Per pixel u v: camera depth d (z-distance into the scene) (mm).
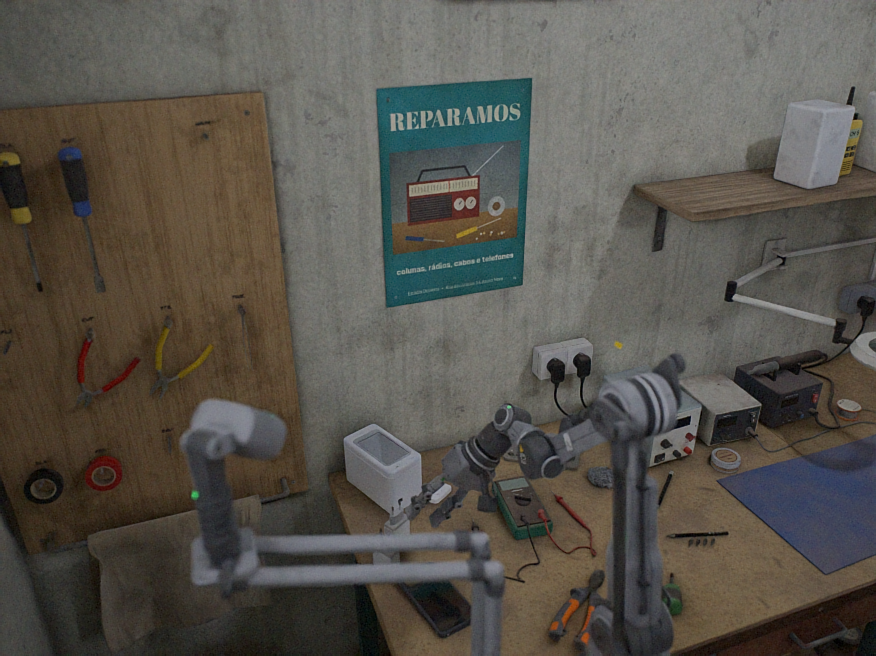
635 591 905
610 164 1514
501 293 1557
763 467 1597
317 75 1236
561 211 1522
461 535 791
